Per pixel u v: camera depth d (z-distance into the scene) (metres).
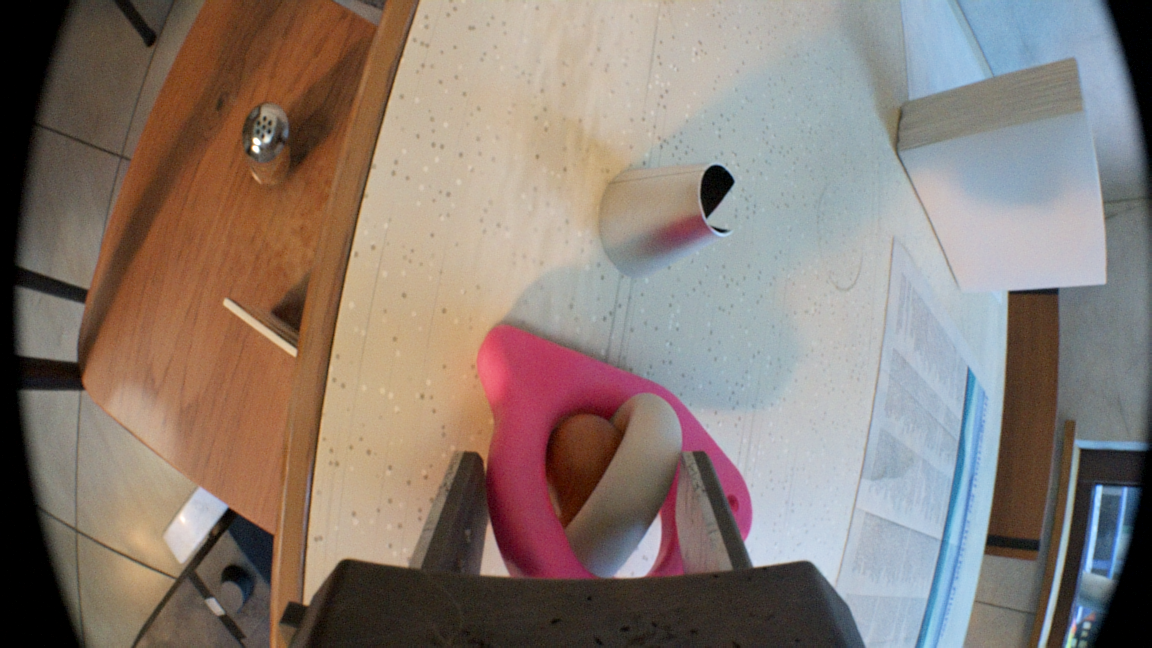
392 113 0.161
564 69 0.194
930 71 0.382
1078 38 0.398
